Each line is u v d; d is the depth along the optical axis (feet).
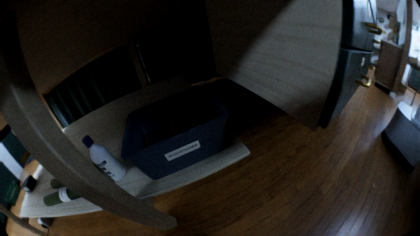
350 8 0.177
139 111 1.450
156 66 4.043
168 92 2.996
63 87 2.567
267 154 2.121
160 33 3.523
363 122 1.990
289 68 0.643
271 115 2.961
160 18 1.886
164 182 1.140
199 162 1.296
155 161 1.000
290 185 1.567
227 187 1.776
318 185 1.404
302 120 0.689
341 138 1.908
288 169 1.789
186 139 1.023
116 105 3.107
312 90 0.551
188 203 1.636
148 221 0.939
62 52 0.825
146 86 3.861
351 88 0.554
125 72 3.619
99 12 0.617
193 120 1.393
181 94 1.608
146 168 0.997
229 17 0.915
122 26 1.423
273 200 1.462
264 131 2.584
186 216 1.471
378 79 3.004
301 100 0.649
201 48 4.302
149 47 3.570
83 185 0.430
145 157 0.925
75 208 0.766
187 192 1.787
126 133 1.077
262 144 2.323
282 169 1.819
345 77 0.356
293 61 0.594
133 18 1.285
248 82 1.113
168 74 4.450
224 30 1.084
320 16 0.319
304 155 1.906
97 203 0.541
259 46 0.790
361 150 1.489
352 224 0.681
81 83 2.910
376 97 2.618
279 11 0.497
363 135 1.717
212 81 5.320
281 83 0.755
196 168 1.240
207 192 1.754
